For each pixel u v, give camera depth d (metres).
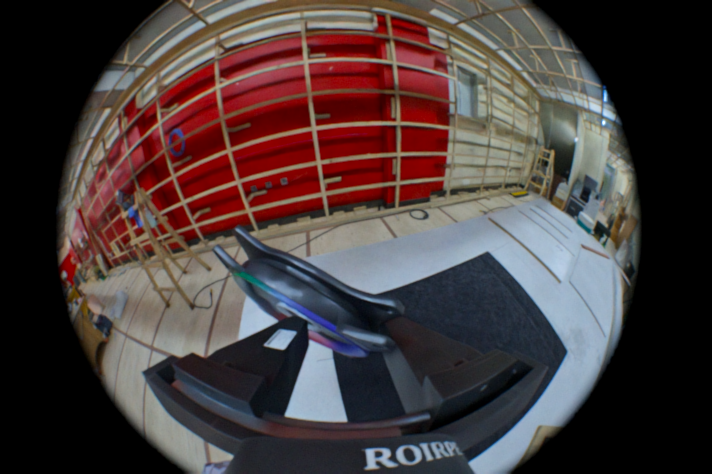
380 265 0.407
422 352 0.056
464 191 2.481
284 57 1.011
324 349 0.245
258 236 1.895
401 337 0.073
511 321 0.201
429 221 1.877
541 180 2.616
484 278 0.312
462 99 1.668
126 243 1.296
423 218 1.926
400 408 0.141
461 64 1.209
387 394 0.165
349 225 1.954
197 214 1.607
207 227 1.829
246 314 0.302
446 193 2.202
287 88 1.238
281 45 0.907
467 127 1.819
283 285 0.073
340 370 0.208
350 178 1.977
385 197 2.136
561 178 1.650
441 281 0.335
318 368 0.214
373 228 1.860
